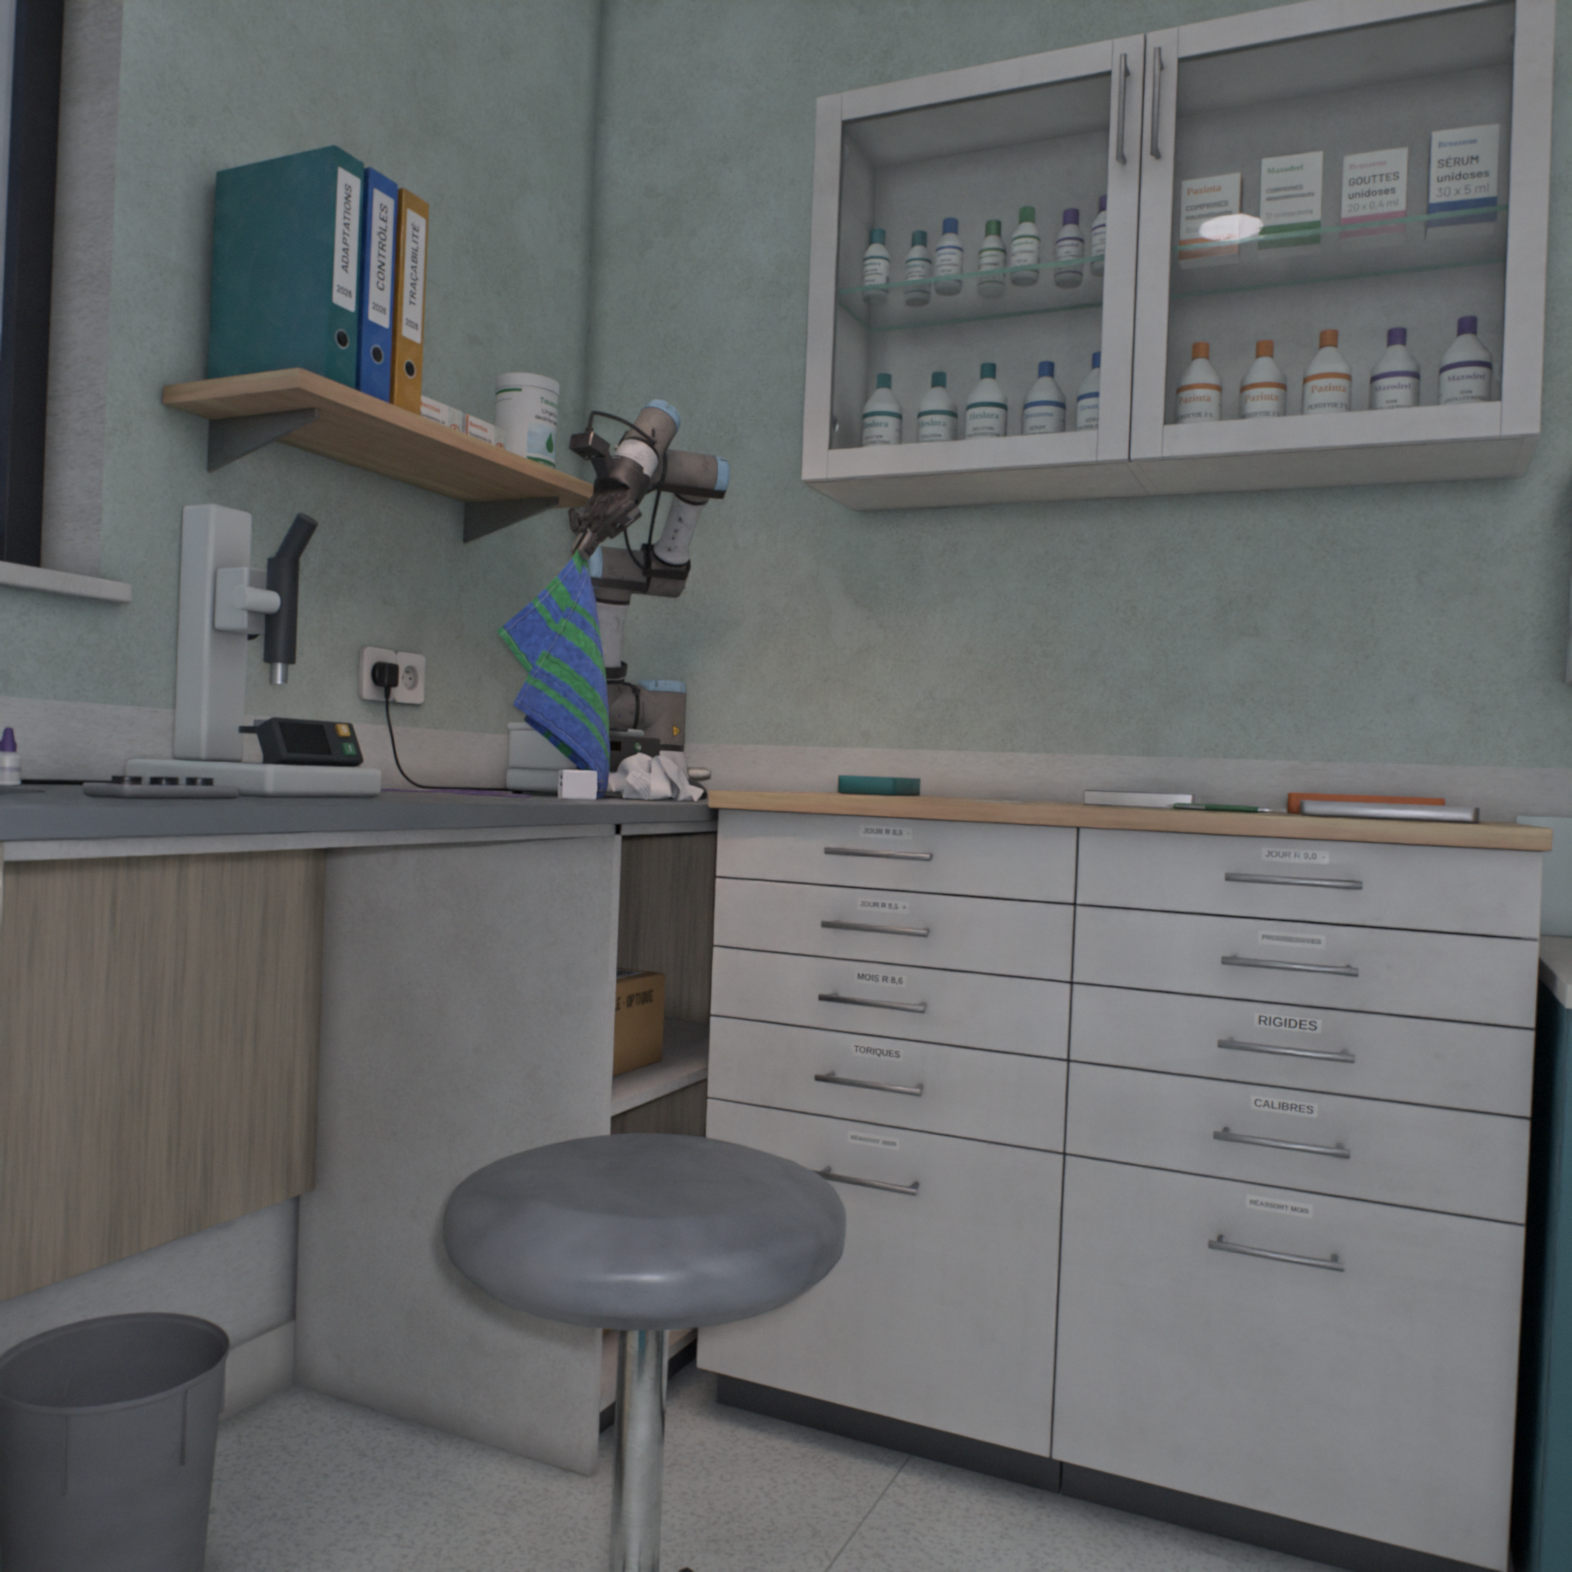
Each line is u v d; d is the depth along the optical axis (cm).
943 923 173.1
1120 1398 162.7
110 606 163.1
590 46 253.0
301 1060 189.8
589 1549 156.3
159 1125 167.8
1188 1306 159.4
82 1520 132.9
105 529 162.0
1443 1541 147.3
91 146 163.0
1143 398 186.3
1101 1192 164.0
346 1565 151.0
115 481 163.0
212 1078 175.3
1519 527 188.2
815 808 178.9
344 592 199.6
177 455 171.2
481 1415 179.9
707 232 245.2
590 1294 95.4
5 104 161.5
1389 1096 150.2
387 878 187.8
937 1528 163.7
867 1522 164.5
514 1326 177.7
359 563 202.3
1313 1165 153.6
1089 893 165.0
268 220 168.0
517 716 240.6
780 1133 182.8
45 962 152.5
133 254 163.9
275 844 119.1
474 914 181.2
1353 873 152.1
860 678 231.3
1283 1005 155.3
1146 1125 161.7
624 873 247.0
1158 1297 160.9
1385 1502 149.9
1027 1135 168.0
